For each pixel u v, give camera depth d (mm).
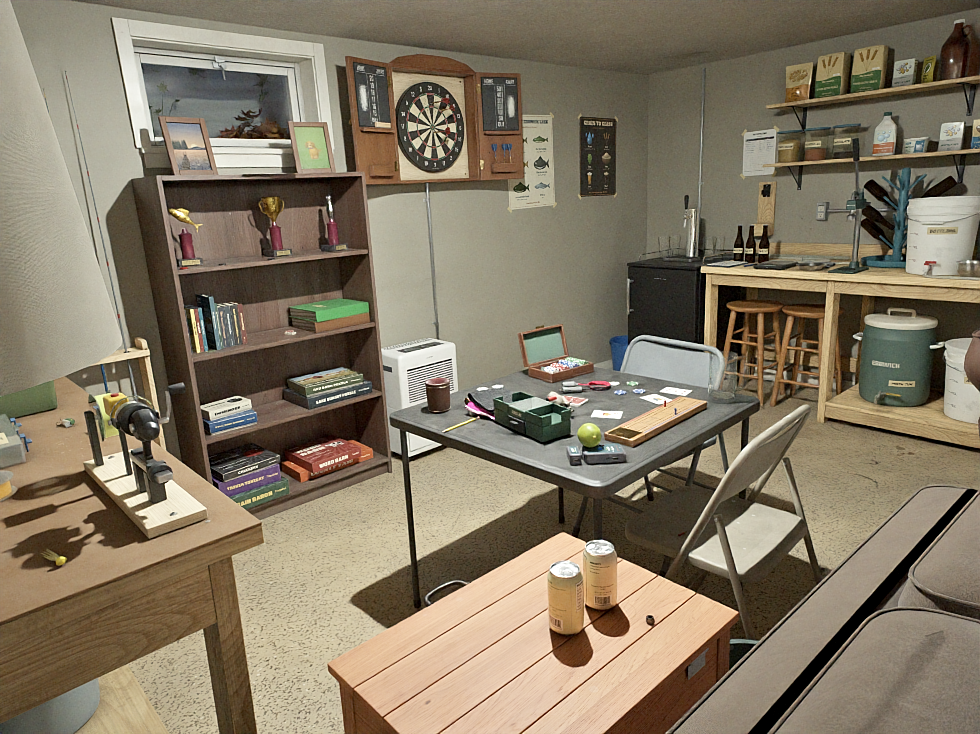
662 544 1811
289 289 3260
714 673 1277
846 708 672
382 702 1099
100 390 2811
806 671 851
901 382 3649
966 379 3395
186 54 2962
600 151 4696
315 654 2143
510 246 4254
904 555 1102
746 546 1788
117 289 2796
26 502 1215
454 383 3678
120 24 2661
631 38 3647
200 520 1105
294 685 2016
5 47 437
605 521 2872
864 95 3725
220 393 3111
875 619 832
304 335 3056
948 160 3723
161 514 1096
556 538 1569
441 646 1223
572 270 4690
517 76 3827
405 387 3457
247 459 3032
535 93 4203
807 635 943
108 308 516
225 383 3119
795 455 3452
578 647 1202
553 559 1483
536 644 1215
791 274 3794
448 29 3218
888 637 771
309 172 3064
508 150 3891
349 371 3372
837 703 680
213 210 2970
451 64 3595
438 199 3821
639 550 2638
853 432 3718
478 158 3814
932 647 744
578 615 1219
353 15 2891
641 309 4565
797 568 2477
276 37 3080
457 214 3929
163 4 2637
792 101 4110
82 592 930
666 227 5070
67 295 453
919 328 3569
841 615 967
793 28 3665
